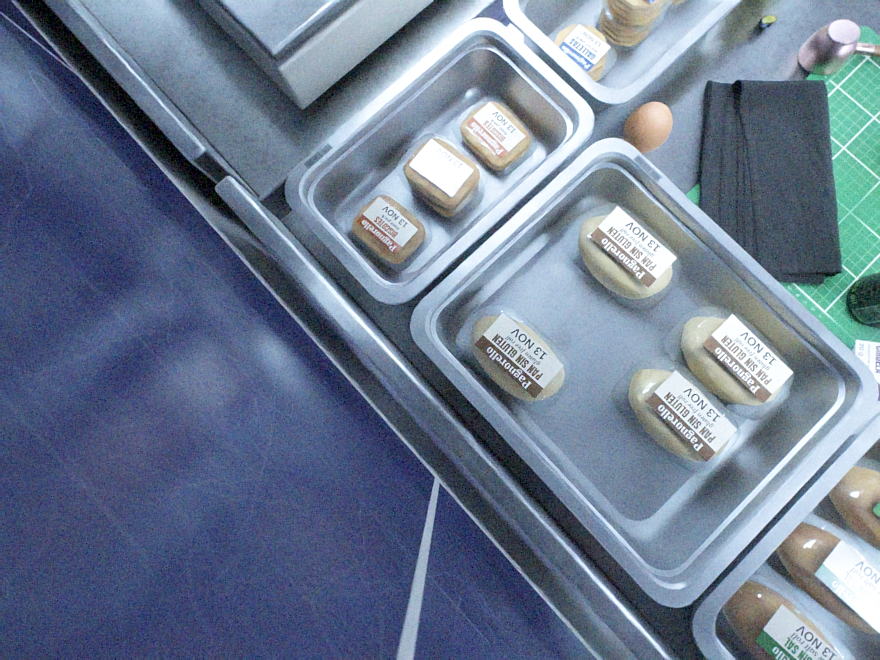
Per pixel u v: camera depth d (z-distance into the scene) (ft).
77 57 1.391
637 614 1.155
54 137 0.623
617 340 1.374
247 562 0.292
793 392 1.310
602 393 1.352
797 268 1.361
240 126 1.490
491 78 1.426
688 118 1.475
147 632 0.203
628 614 0.969
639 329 1.378
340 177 1.342
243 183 1.347
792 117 1.427
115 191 0.665
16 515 0.195
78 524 0.215
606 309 1.387
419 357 1.376
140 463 0.280
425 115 1.413
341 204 1.429
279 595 0.293
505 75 1.371
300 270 1.081
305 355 0.868
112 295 0.415
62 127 0.691
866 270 1.386
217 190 1.114
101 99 1.170
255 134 1.485
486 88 1.466
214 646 0.225
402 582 0.458
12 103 0.588
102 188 0.626
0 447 0.212
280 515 0.366
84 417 0.271
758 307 1.234
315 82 1.404
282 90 1.461
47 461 0.227
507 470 1.272
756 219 1.383
